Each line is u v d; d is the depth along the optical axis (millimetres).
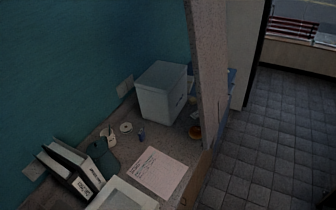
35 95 757
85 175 778
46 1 688
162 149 1100
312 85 2889
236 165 1944
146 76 1161
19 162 748
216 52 917
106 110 1198
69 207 859
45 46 742
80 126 1035
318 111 2431
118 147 1134
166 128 1225
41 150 842
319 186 1650
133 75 1361
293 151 1998
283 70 3268
